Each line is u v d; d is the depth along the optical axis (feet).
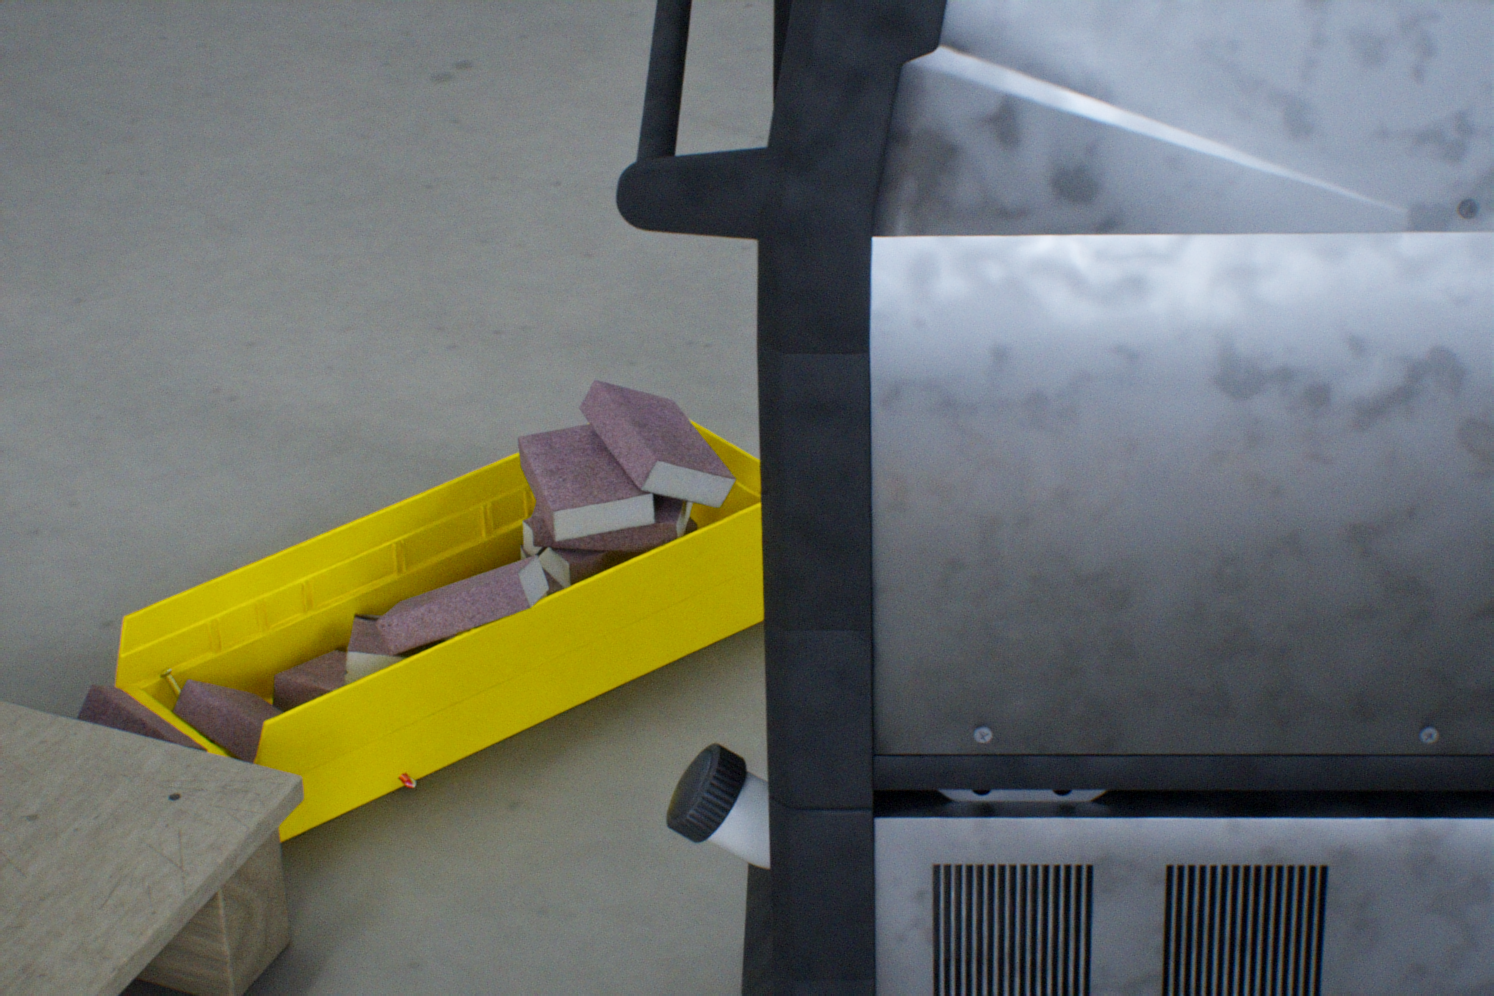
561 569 8.806
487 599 8.378
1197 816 6.431
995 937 6.564
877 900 6.536
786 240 5.898
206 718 8.384
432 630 8.405
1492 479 6.084
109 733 7.990
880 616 6.256
